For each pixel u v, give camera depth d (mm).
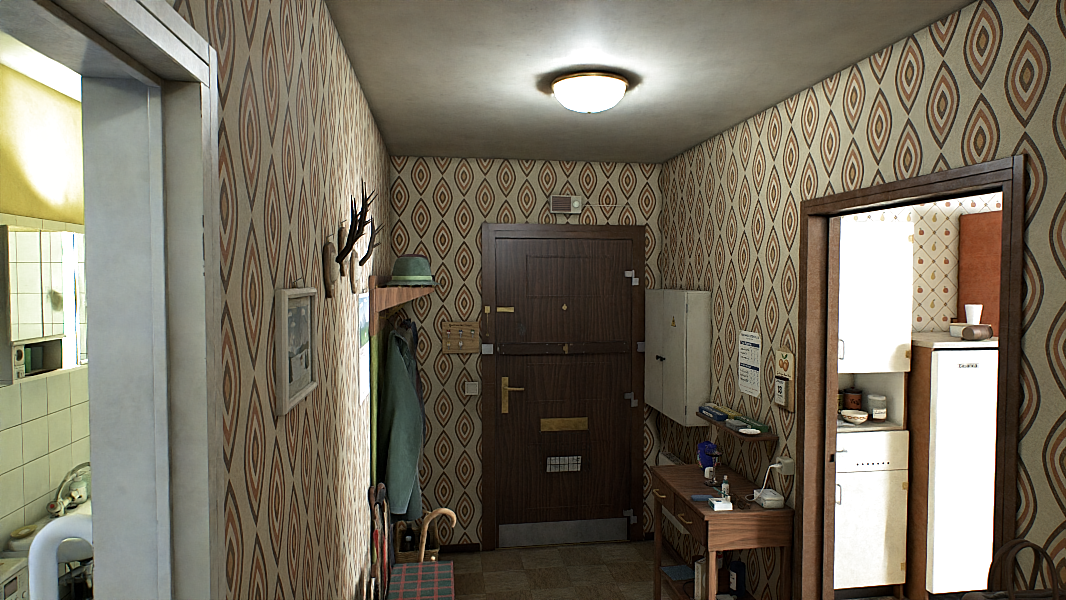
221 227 898
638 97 2600
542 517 4077
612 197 4070
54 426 2477
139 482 804
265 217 1123
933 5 1720
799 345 2523
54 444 2477
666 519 4060
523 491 4052
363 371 2470
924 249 3837
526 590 3511
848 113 2229
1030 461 1544
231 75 944
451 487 3981
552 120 2982
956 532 3270
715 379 3323
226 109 921
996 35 1634
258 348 1077
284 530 1248
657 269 4133
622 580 3628
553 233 4008
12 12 589
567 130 3184
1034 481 1534
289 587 1286
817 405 2494
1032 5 1534
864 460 3324
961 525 3273
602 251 4073
